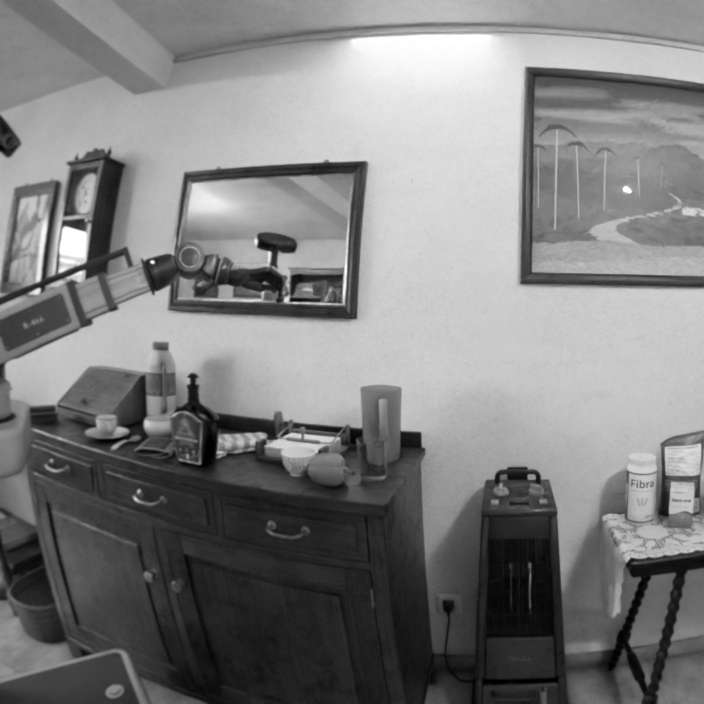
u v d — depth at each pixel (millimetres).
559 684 875
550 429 1250
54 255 1046
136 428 949
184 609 701
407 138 1310
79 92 1224
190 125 1256
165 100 1257
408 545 965
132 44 1021
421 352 1245
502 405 1247
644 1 1220
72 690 390
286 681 706
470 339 1261
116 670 514
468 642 1148
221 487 738
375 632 748
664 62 1411
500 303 1278
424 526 1187
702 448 1158
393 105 1319
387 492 830
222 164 1253
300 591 747
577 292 1299
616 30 1386
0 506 968
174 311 1187
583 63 1384
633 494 1092
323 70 1315
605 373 1280
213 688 672
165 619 688
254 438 1064
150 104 1250
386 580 768
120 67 1047
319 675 719
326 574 757
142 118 1242
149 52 1119
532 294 1288
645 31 1379
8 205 1135
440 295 1267
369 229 1271
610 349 1288
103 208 1130
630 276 1297
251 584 736
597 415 1265
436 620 1151
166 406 989
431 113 1325
